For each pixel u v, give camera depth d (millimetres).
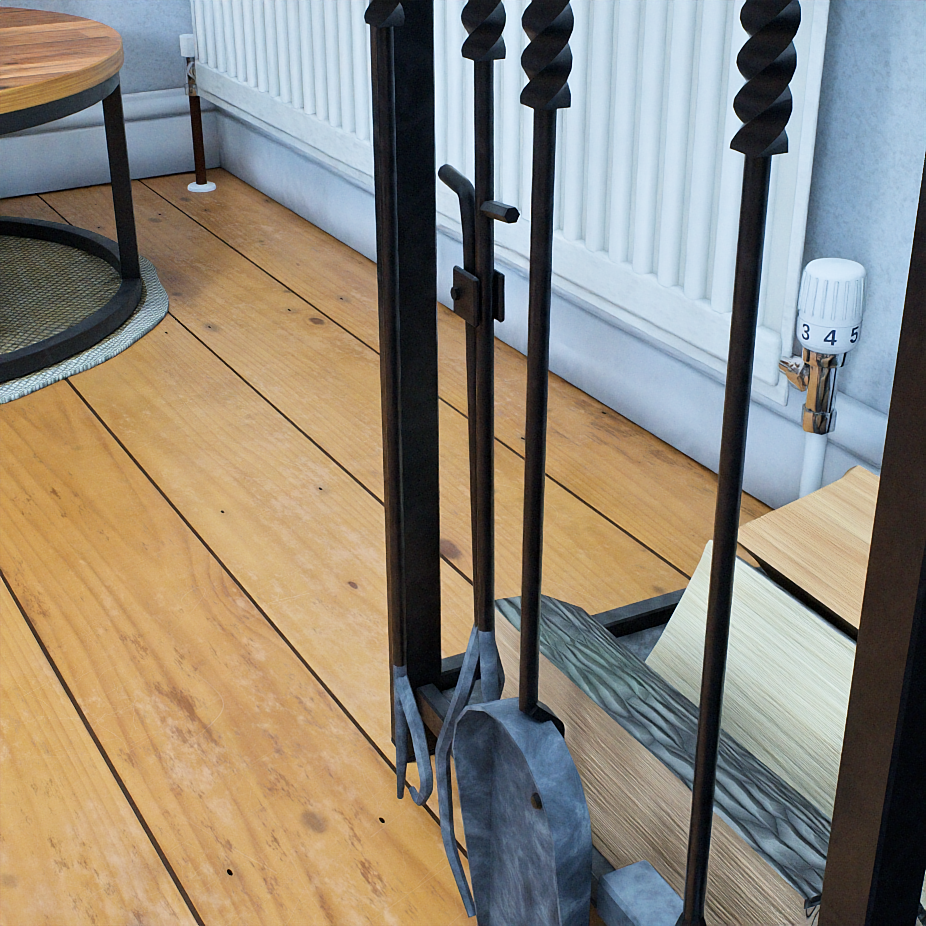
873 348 1068
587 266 1219
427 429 806
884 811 482
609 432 1326
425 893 799
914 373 426
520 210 1306
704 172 1060
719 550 505
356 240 1775
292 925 778
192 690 969
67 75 1375
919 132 984
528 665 600
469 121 1336
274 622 1044
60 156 2008
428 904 791
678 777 677
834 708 778
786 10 423
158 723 937
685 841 685
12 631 1033
